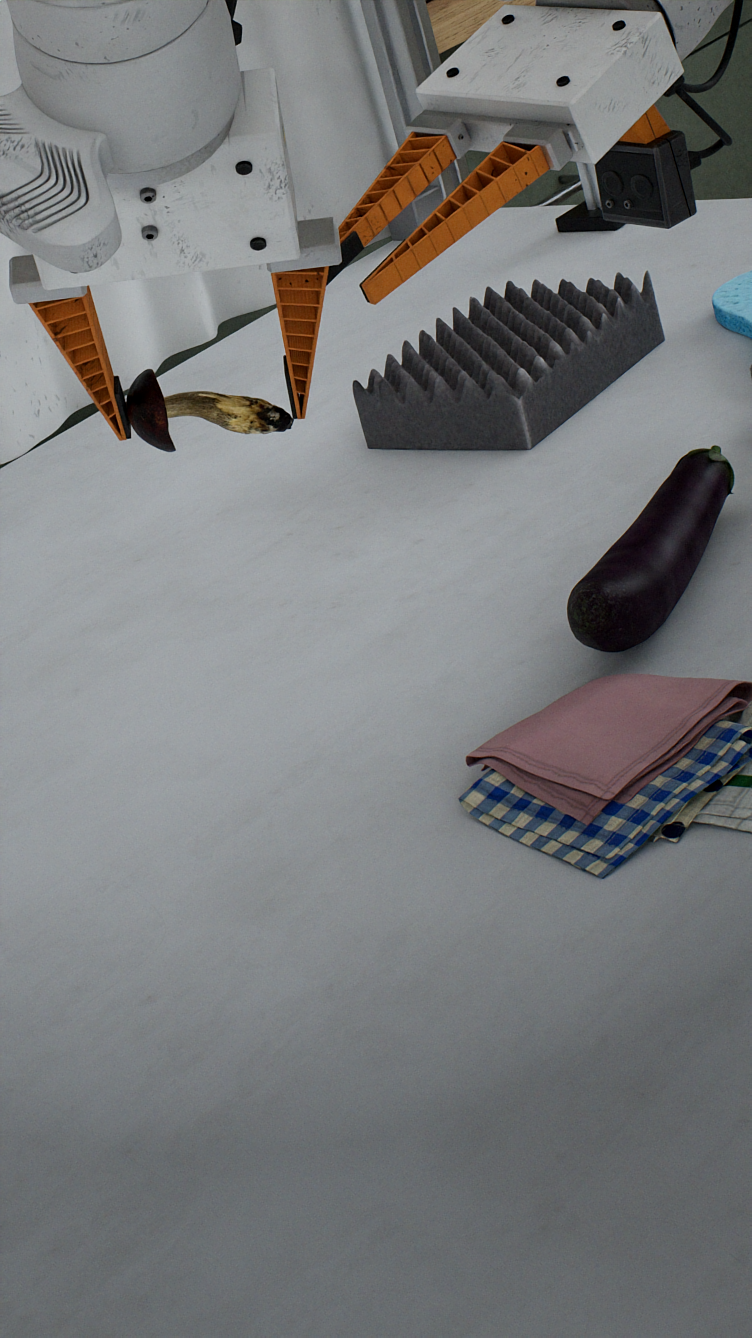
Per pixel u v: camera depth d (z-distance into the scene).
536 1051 0.912
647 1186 0.819
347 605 1.369
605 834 1.039
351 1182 0.866
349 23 2.085
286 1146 0.898
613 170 1.147
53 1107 0.965
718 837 1.022
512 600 1.313
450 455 1.554
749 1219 0.788
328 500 1.538
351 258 1.055
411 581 1.377
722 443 1.445
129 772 1.241
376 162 2.104
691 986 0.924
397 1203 0.847
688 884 0.994
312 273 0.919
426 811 1.115
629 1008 0.922
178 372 1.900
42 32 0.781
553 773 1.085
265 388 1.798
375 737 1.202
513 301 1.696
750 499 1.354
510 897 1.023
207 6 0.795
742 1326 0.742
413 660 1.276
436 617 1.320
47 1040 1.015
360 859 1.090
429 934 1.013
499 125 1.076
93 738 1.293
